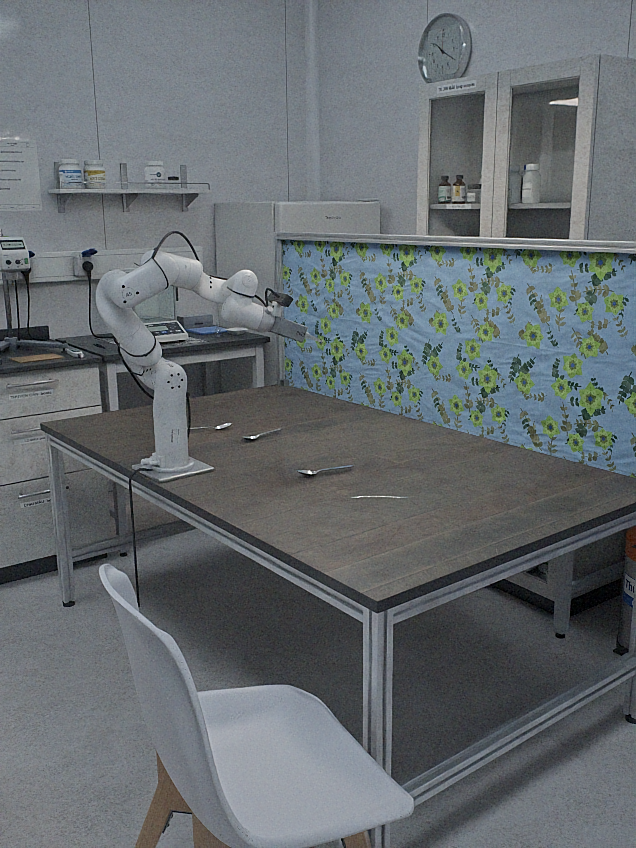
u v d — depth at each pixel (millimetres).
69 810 2123
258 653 2862
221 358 3757
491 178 2962
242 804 1488
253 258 3935
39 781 2232
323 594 1806
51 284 3830
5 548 3317
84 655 2860
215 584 3390
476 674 2721
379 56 3981
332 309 3325
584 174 2652
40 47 3600
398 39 3860
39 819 2093
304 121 4437
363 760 1600
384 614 1694
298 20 4297
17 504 3310
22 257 3339
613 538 3138
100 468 2693
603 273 2346
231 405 3290
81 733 2434
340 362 3340
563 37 3152
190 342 3698
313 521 2067
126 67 3832
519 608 3163
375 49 3995
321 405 3275
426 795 1884
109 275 2242
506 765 2277
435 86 3111
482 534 1974
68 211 3809
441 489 2291
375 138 4094
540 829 2042
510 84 2831
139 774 2255
